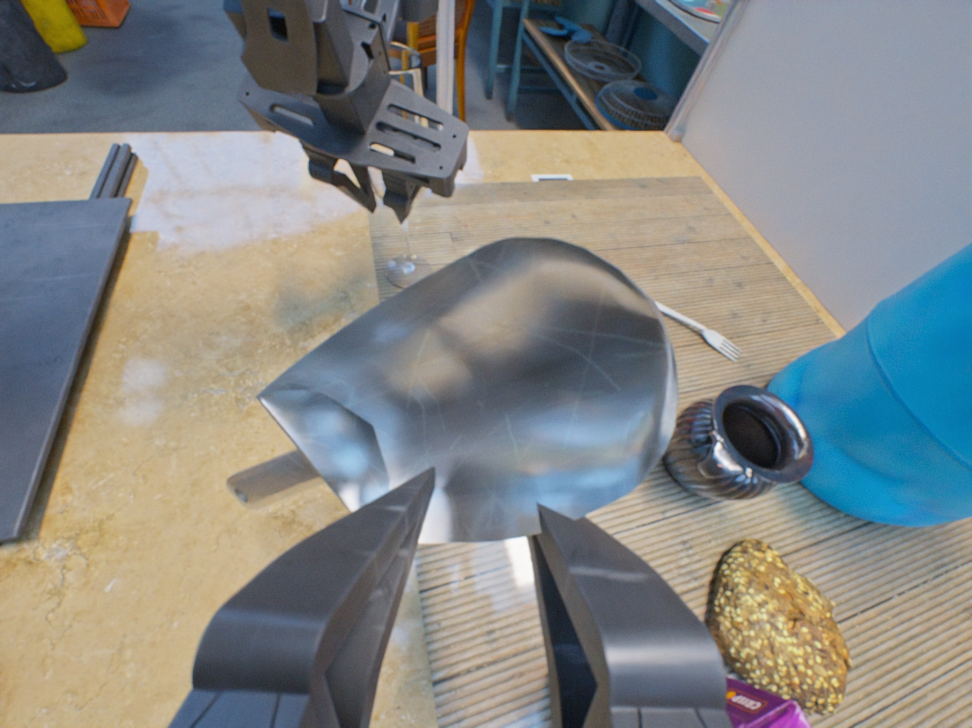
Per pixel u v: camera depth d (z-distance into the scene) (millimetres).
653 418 92
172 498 288
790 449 281
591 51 1594
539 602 100
